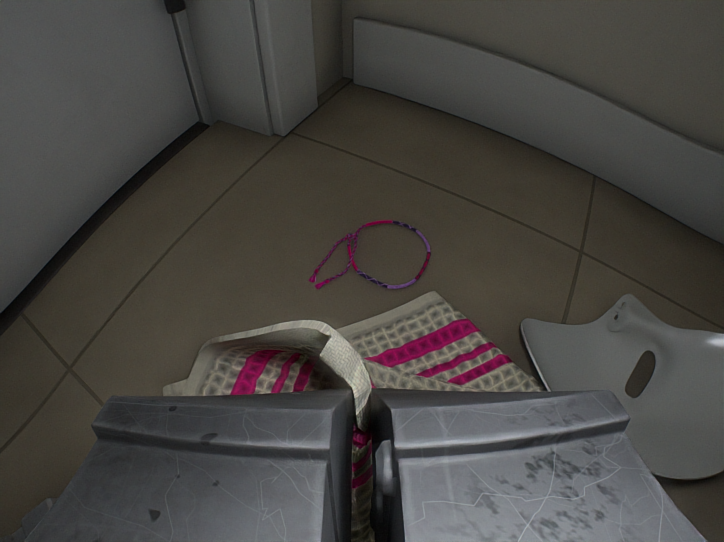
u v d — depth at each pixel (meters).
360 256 0.313
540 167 0.377
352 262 0.305
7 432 0.223
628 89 0.294
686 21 0.235
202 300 0.290
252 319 0.282
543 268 0.308
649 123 0.295
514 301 0.291
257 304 0.288
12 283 0.273
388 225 0.330
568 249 0.319
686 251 0.322
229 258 0.311
